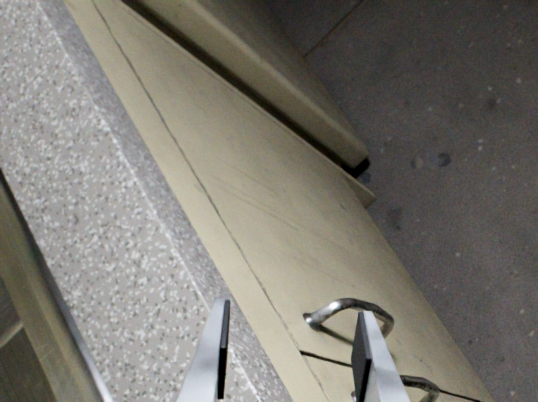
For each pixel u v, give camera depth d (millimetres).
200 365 241
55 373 501
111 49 744
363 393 274
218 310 271
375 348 269
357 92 1511
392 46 1489
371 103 1496
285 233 831
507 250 1354
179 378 462
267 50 1197
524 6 1387
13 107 546
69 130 521
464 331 1371
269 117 1137
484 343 1353
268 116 1136
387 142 1473
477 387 1133
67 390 495
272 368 479
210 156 786
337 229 1040
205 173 740
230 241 679
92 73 546
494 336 1347
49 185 524
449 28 1443
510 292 1344
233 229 704
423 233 1423
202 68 997
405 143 1457
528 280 1333
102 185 504
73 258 508
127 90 708
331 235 992
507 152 1372
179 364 463
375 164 1478
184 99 839
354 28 1529
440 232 1409
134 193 492
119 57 749
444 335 1175
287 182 979
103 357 489
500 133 1381
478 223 1381
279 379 477
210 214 680
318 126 1290
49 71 535
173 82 845
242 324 484
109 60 719
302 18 1582
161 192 512
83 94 519
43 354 507
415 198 1436
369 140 1489
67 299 506
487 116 1394
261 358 475
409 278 1233
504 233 1359
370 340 273
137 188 491
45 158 528
